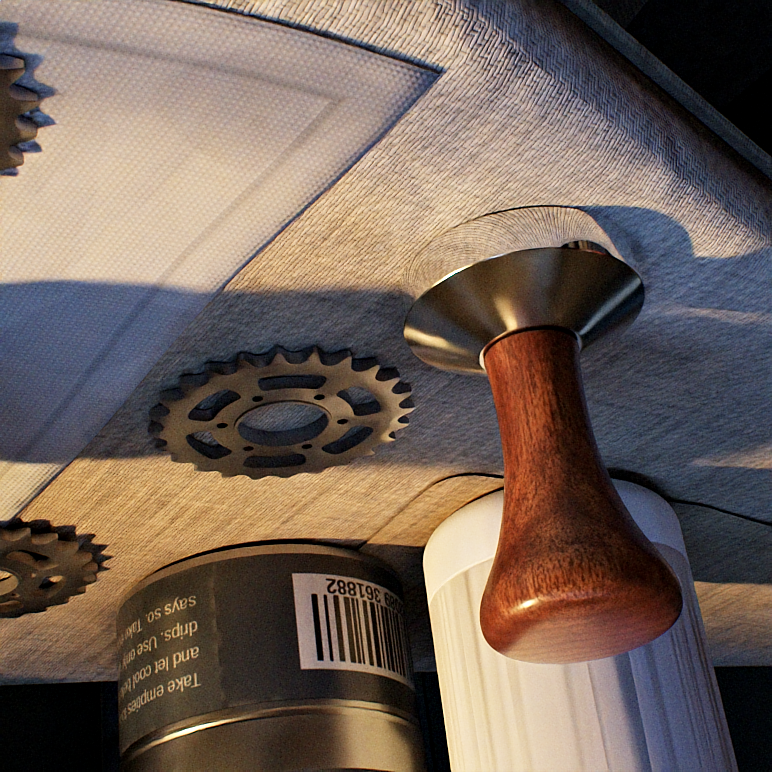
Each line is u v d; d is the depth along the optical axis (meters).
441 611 0.473
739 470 0.489
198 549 0.490
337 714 0.467
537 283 0.344
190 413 0.406
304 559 0.488
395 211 0.341
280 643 0.472
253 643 0.472
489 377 0.356
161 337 0.372
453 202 0.340
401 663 0.498
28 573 0.477
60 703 0.756
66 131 0.301
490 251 0.341
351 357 0.389
